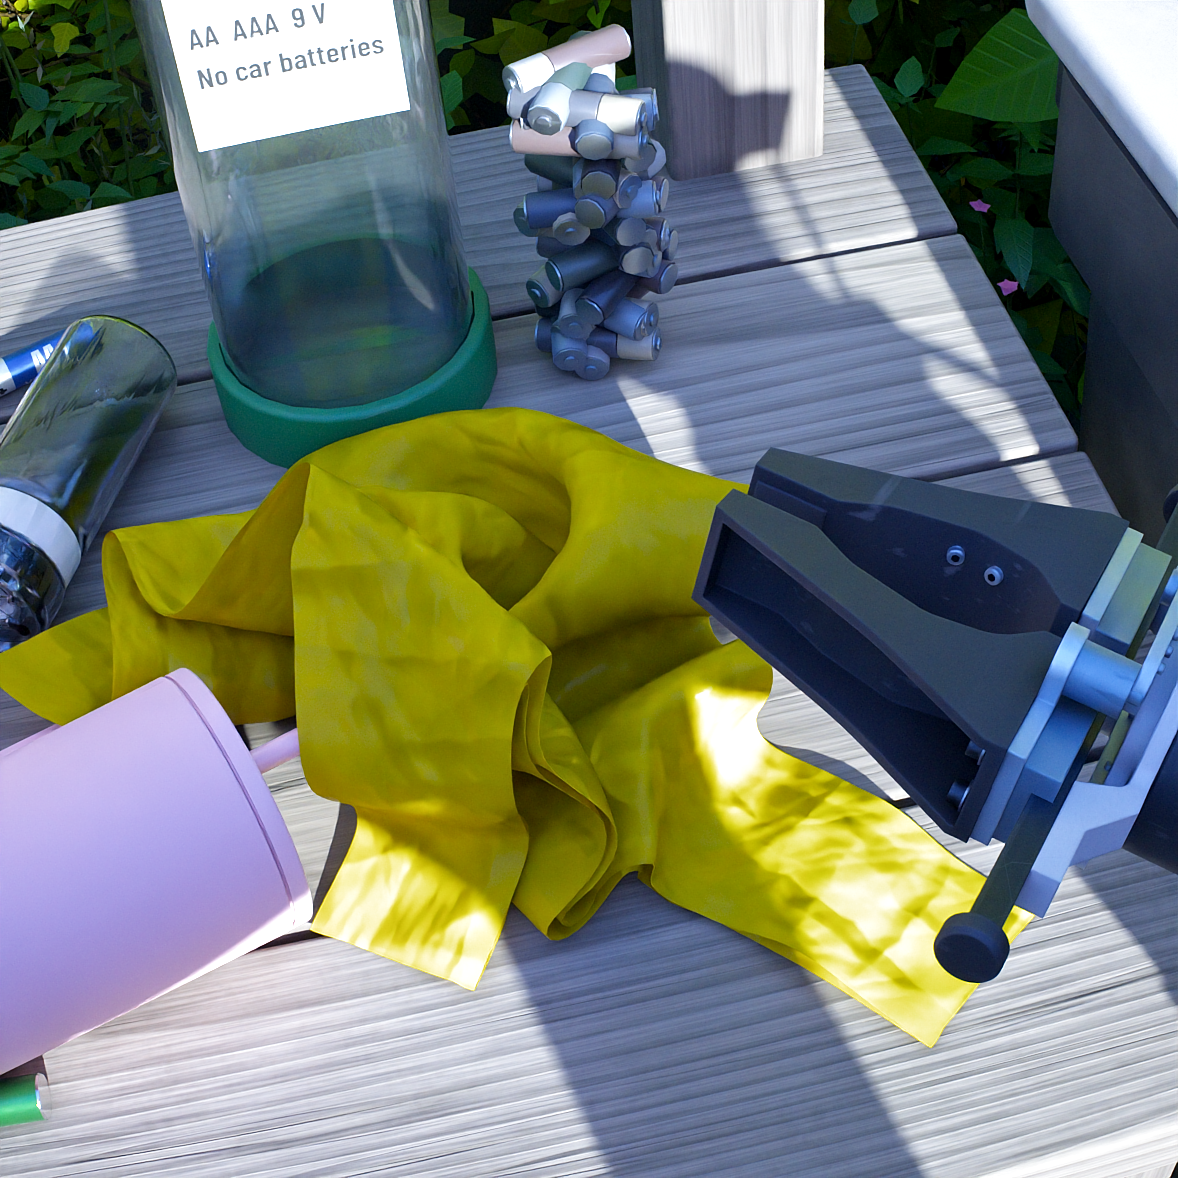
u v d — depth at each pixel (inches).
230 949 21.49
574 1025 22.12
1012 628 16.41
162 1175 21.13
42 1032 20.46
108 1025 22.49
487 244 31.79
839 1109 21.14
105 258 32.40
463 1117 21.42
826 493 16.30
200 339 30.74
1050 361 63.18
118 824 20.46
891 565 16.68
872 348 29.43
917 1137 20.83
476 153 33.54
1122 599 16.04
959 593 16.66
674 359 29.56
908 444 28.00
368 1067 21.93
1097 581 16.02
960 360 29.12
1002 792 14.29
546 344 29.27
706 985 22.35
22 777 20.78
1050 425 28.06
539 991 22.46
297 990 22.68
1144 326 27.40
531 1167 20.95
